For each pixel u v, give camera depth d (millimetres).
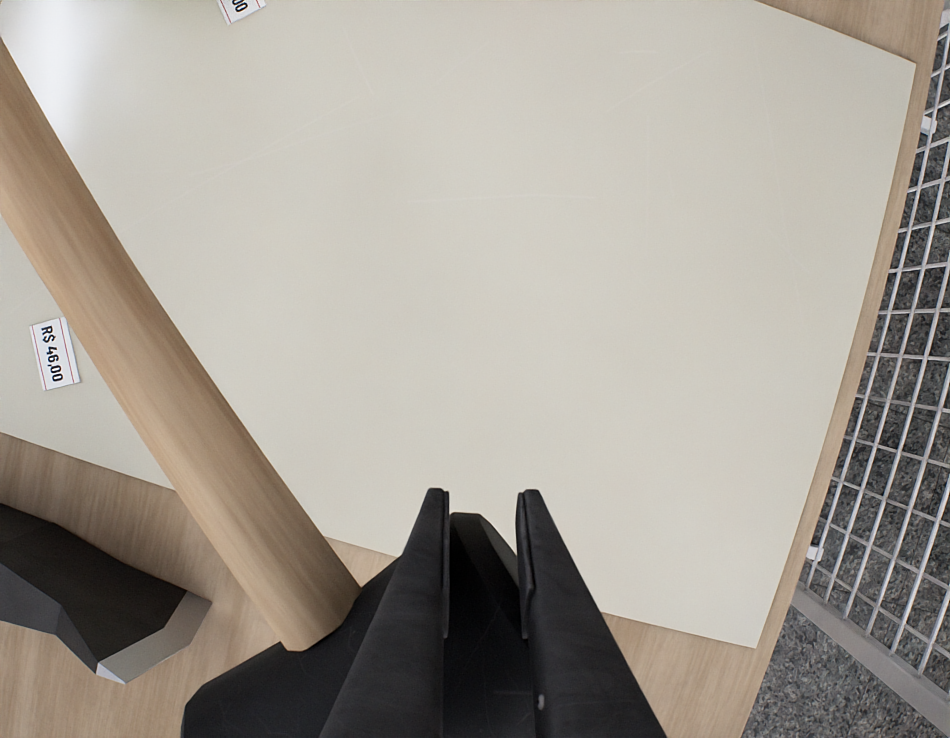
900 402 780
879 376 1239
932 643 612
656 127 377
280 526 179
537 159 378
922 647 1267
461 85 375
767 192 379
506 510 387
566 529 388
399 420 384
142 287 185
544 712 128
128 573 377
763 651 394
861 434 1245
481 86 375
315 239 379
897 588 1260
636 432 385
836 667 1267
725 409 385
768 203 379
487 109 376
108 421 384
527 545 159
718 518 388
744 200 379
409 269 380
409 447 385
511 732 162
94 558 373
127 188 377
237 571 179
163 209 378
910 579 1259
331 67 375
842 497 1250
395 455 385
